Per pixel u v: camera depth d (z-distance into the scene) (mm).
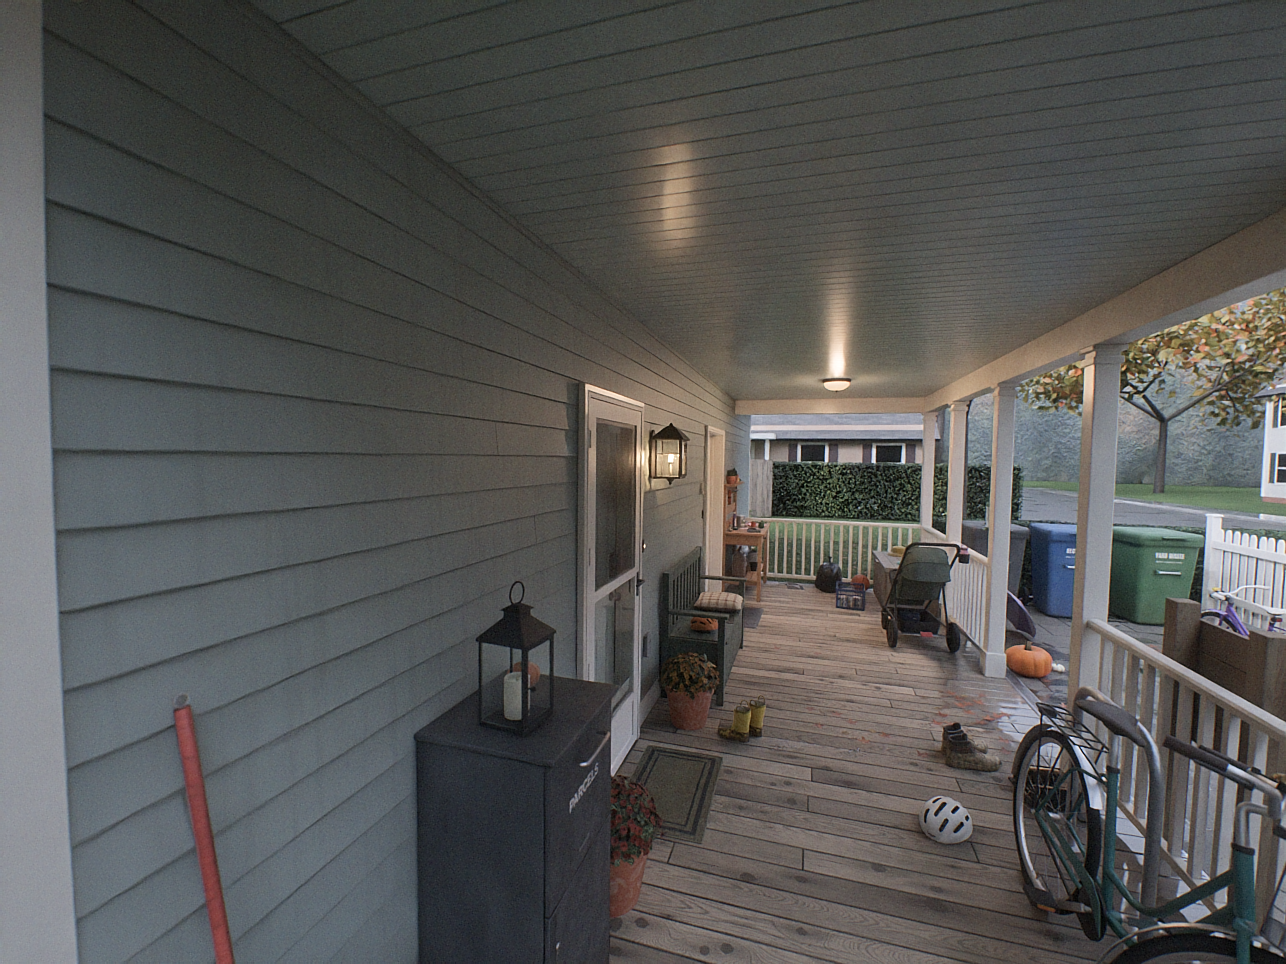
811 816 2689
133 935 851
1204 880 2269
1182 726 2207
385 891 1386
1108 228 1904
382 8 1003
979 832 2577
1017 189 1645
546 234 2043
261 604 1053
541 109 1300
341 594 1235
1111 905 1763
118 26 804
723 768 3106
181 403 910
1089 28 1022
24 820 720
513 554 1980
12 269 698
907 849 2467
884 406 7231
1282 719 1928
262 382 1041
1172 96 1206
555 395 2259
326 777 1211
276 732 1085
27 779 723
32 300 718
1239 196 1650
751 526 7363
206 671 958
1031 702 3993
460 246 1624
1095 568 2932
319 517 1180
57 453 759
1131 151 1427
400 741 1432
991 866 2356
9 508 702
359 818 1301
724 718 3705
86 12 766
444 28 1051
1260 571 5630
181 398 910
